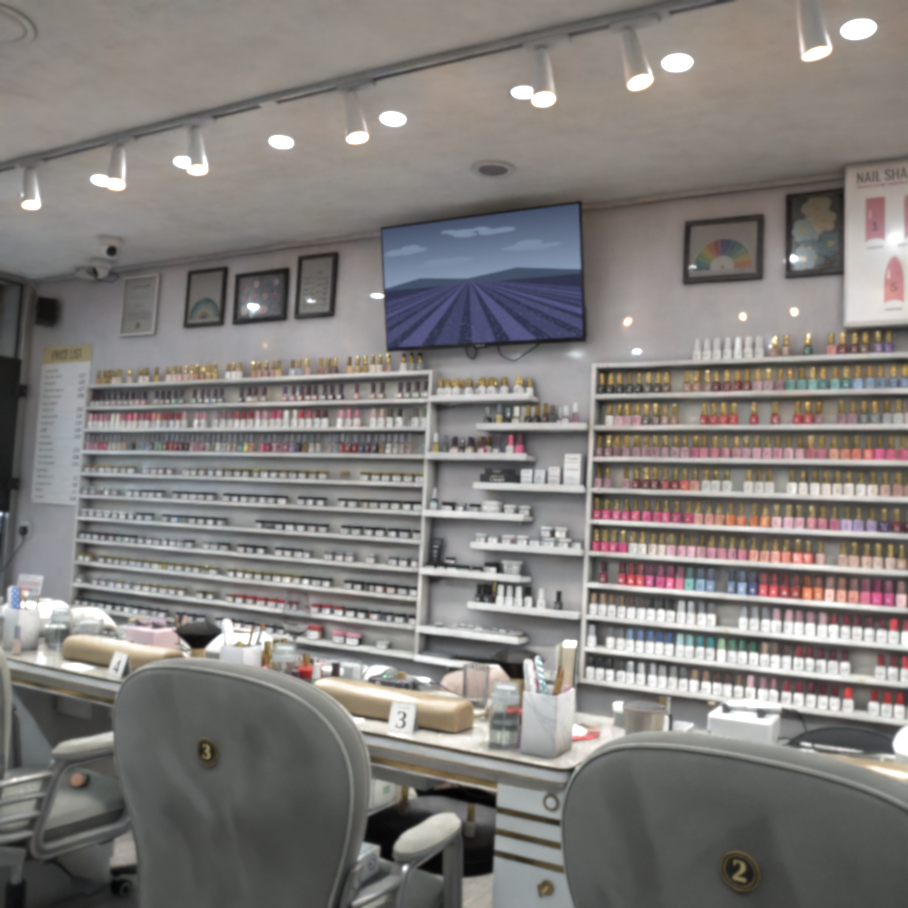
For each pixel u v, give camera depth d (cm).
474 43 232.3
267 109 277.4
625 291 339.1
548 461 348.6
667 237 332.9
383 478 376.9
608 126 277.7
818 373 302.6
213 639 234.7
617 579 330.8
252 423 416.3
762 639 304.1
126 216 389.2
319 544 397.9
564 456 345.5
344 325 402.0
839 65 232.2
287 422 405.7
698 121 270.5
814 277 306.2
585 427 331.2
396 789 366.9
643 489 321.8
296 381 410.3
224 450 423.0
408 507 370.3
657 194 333.1
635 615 321.3
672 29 220.3
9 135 304.9
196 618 421.8
